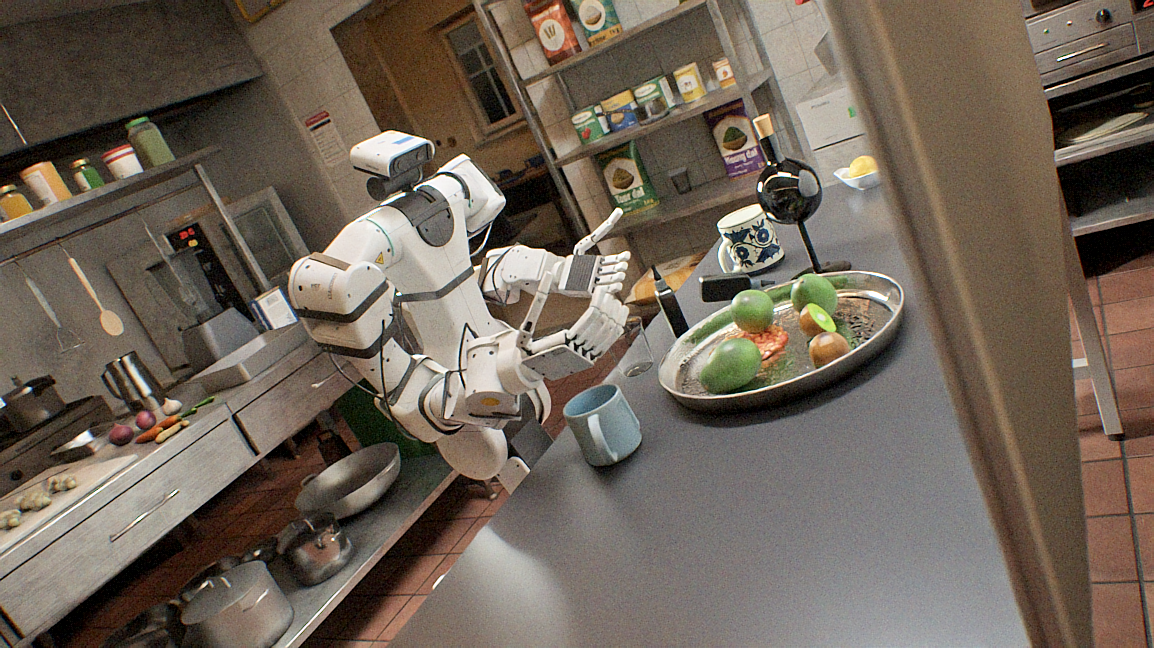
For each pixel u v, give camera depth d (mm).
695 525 918
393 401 1489
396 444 3076
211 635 2258
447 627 945
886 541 758
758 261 1603
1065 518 570
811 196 1340
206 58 4361
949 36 576
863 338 1154
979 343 435
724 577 813
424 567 2850
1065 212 1745
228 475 2228
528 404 1695
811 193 1339
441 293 1525
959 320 434
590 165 4021
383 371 1419
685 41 3528
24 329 4292
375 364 1467
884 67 394
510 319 5549
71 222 4597
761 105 3511
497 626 904
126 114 3936
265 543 2966
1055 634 497
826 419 1004
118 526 1970
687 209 3443
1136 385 2075
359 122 4545
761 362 1179
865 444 918
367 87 4488
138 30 4070
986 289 475
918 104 414
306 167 4886
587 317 1128
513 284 1602
